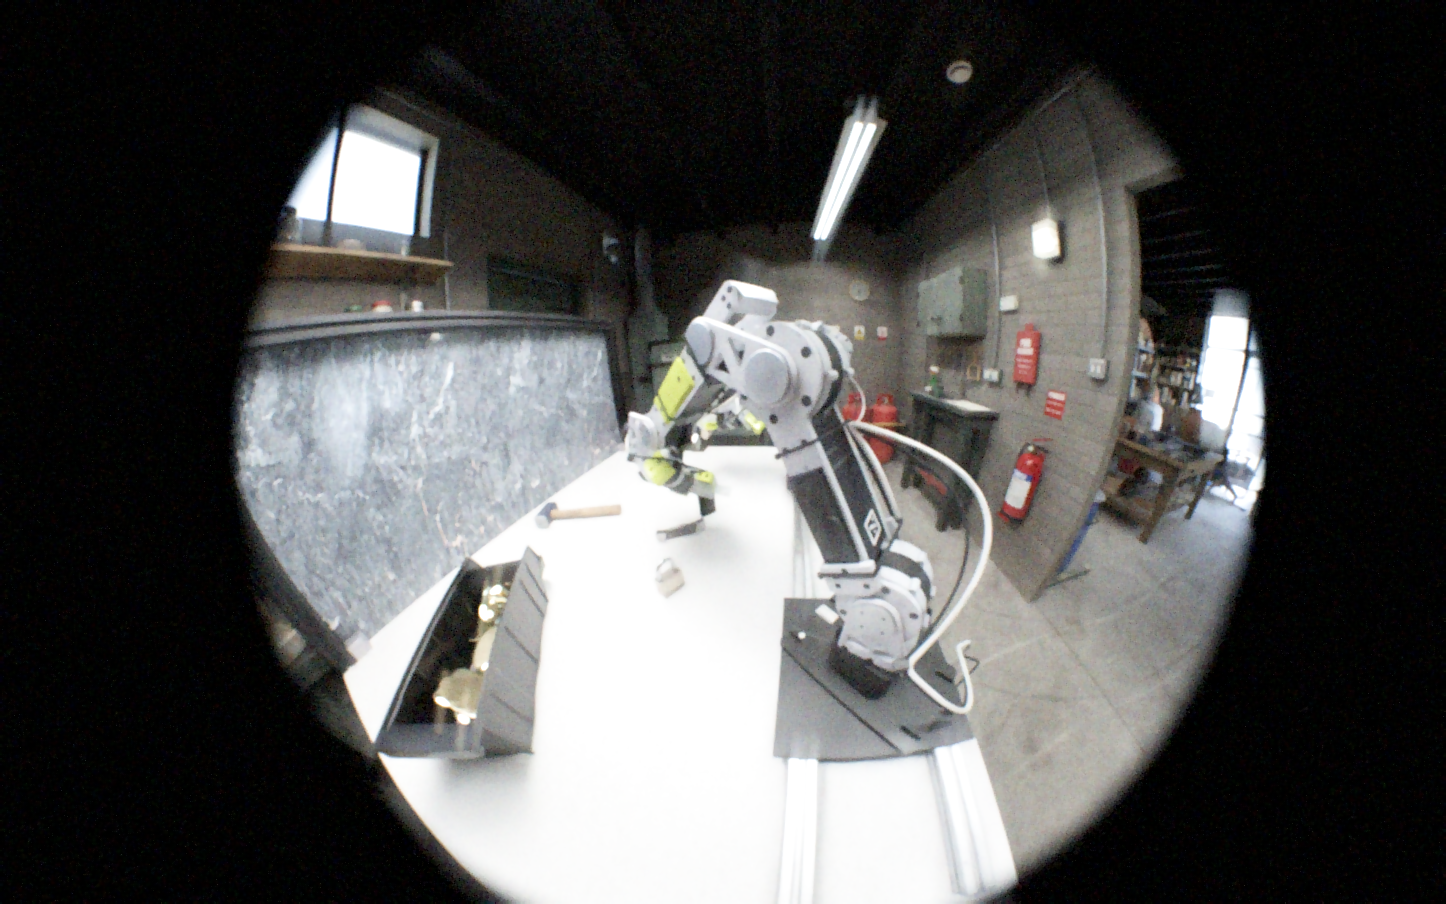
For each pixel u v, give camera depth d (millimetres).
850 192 1285
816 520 201
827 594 404
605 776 139
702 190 1504
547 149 814
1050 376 837
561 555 500
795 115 873
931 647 245
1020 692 506
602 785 129
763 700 244
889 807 103
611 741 180
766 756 177
